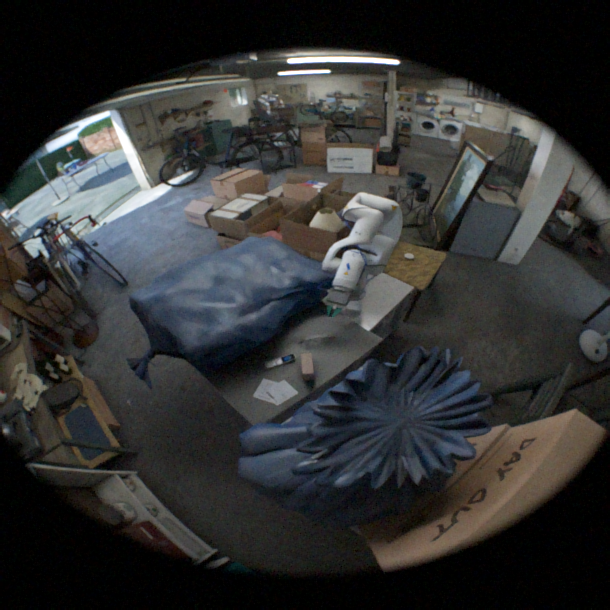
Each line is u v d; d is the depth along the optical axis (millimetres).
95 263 2331
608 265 1935
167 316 920
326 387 1709
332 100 5519
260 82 5154
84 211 3878
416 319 1991
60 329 2118
